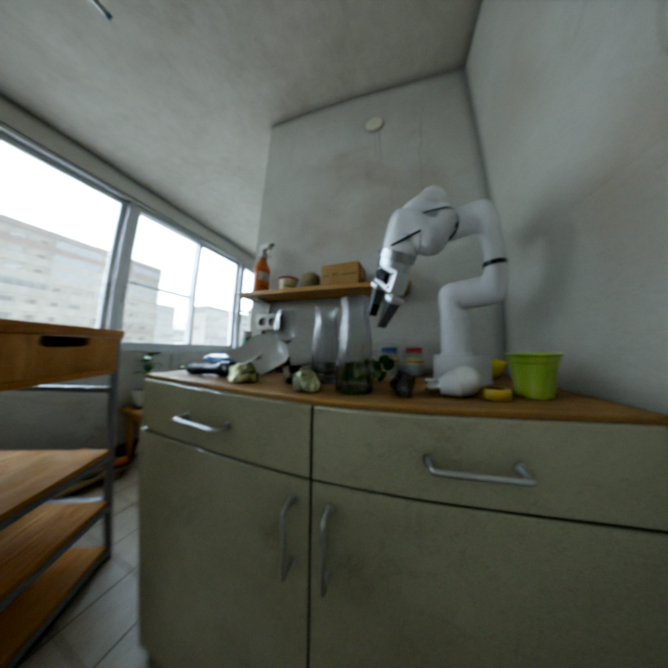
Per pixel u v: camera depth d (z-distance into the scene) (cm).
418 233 35.4
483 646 22.4
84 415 116.7
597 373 32.2
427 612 25.0
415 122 82.7
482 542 24.3
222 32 69.2
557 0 33.0
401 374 38.2
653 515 19.1
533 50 40.8
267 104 97.2
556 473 22.8
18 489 45.2
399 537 27.6
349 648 27.4
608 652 18.5
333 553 30.1
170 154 123.8
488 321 67.0
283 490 34.0
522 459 24.3
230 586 35.1
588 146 31.5
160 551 41.6
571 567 20.9
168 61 76.8
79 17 61.4
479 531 24.6
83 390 70.1
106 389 72.4
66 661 40.0
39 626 42.7
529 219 49.7
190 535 39.3
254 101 95.5
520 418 25.9
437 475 24.1
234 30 68.8
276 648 30.8
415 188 79.7
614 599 19.1
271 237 98.5
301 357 86.6
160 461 44.1
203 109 97.9
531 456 24.0
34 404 96.1
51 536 51.3
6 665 35.8
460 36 68.6
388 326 77.4
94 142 110.4
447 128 78.0
